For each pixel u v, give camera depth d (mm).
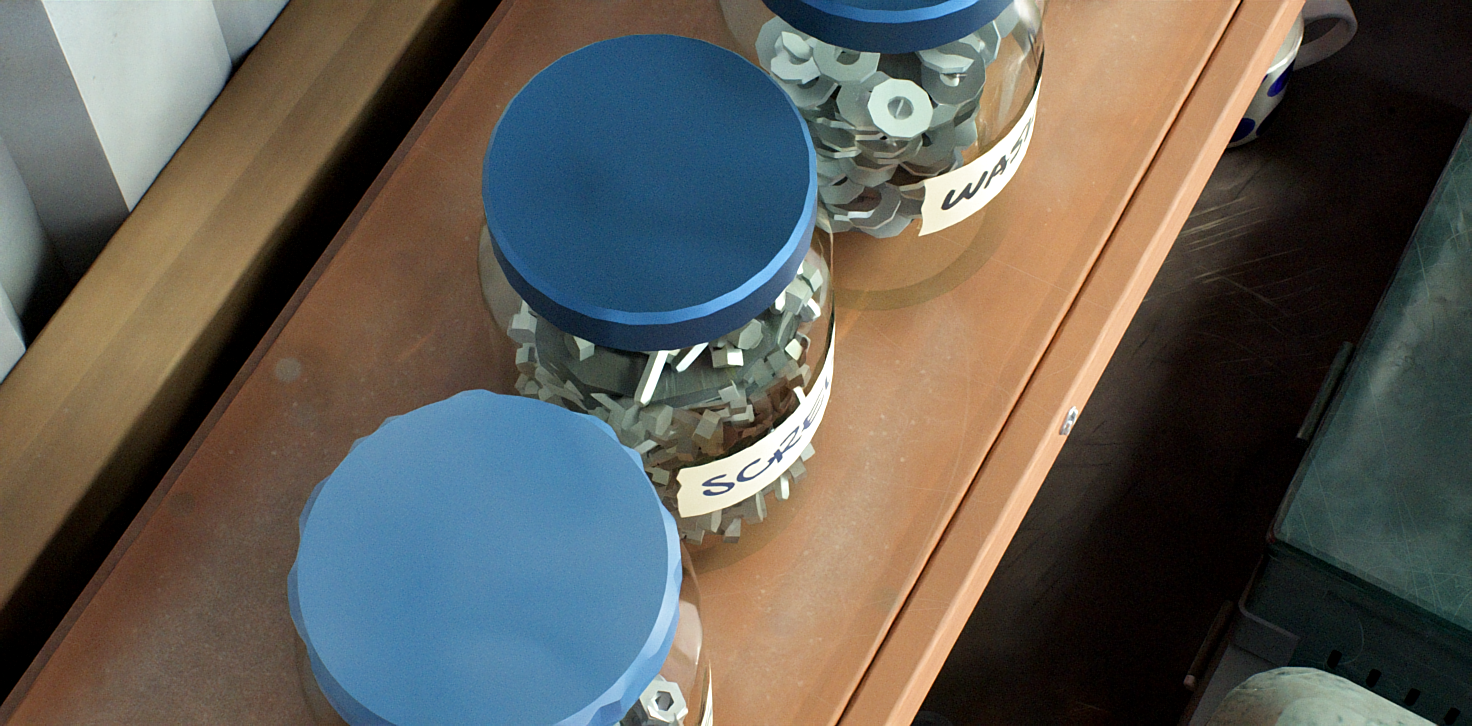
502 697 511
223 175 724
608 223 556
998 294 694
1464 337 1240
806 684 645
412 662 515
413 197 709
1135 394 1541
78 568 698
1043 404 679
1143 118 718
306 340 689
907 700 646
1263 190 1603
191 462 674
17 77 659
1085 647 1469
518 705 511
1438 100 1631
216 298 707
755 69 573
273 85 737
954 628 668
